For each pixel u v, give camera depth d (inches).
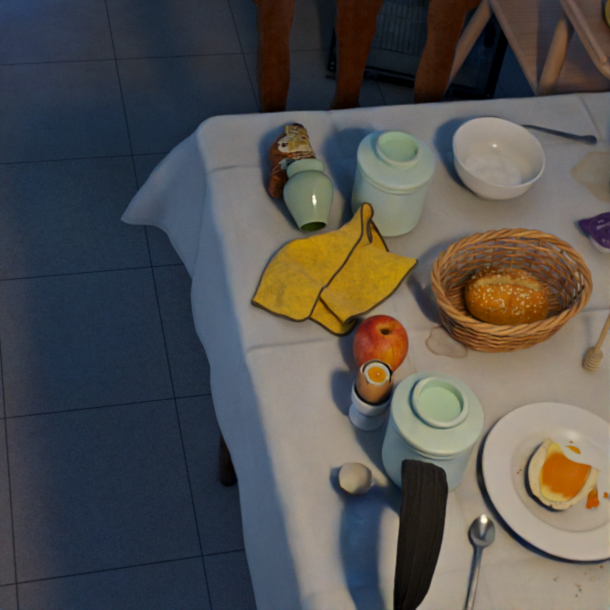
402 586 47.19
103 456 88.27
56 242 101.10
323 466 54.04
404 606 48.05
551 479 53.64
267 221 63.43
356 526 52.27
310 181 61.83
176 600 81.70
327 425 55.50
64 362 93.26
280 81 82.41
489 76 117.12
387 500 53.32
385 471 54.29
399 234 63.50
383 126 69.49
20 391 91.02
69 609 80.33
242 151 66.66
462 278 62.55
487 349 59.31
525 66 87.98
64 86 113.81
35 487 85.92
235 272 60.95
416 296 61.32
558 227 65.90
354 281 61.35
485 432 56.38
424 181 61.33
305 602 50.04
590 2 79.16
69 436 89.01
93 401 91.27
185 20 122.58
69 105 112.20
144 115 112.60
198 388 93.26
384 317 56.67
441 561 51.71
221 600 82.11
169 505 86.34
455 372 58.46
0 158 106.63
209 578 83.05
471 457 55.36
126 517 85.28
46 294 97.37
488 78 117.30
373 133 63.13
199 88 116.06
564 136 70.45
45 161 107.09
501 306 59.08
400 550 46.73
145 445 89.33
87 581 81.78
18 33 117.96
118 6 122.68
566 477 53.66
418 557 46.69
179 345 95.73
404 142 62.58
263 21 78.70
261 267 61.27
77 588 81.36
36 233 101.46
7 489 85.53
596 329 61.42
